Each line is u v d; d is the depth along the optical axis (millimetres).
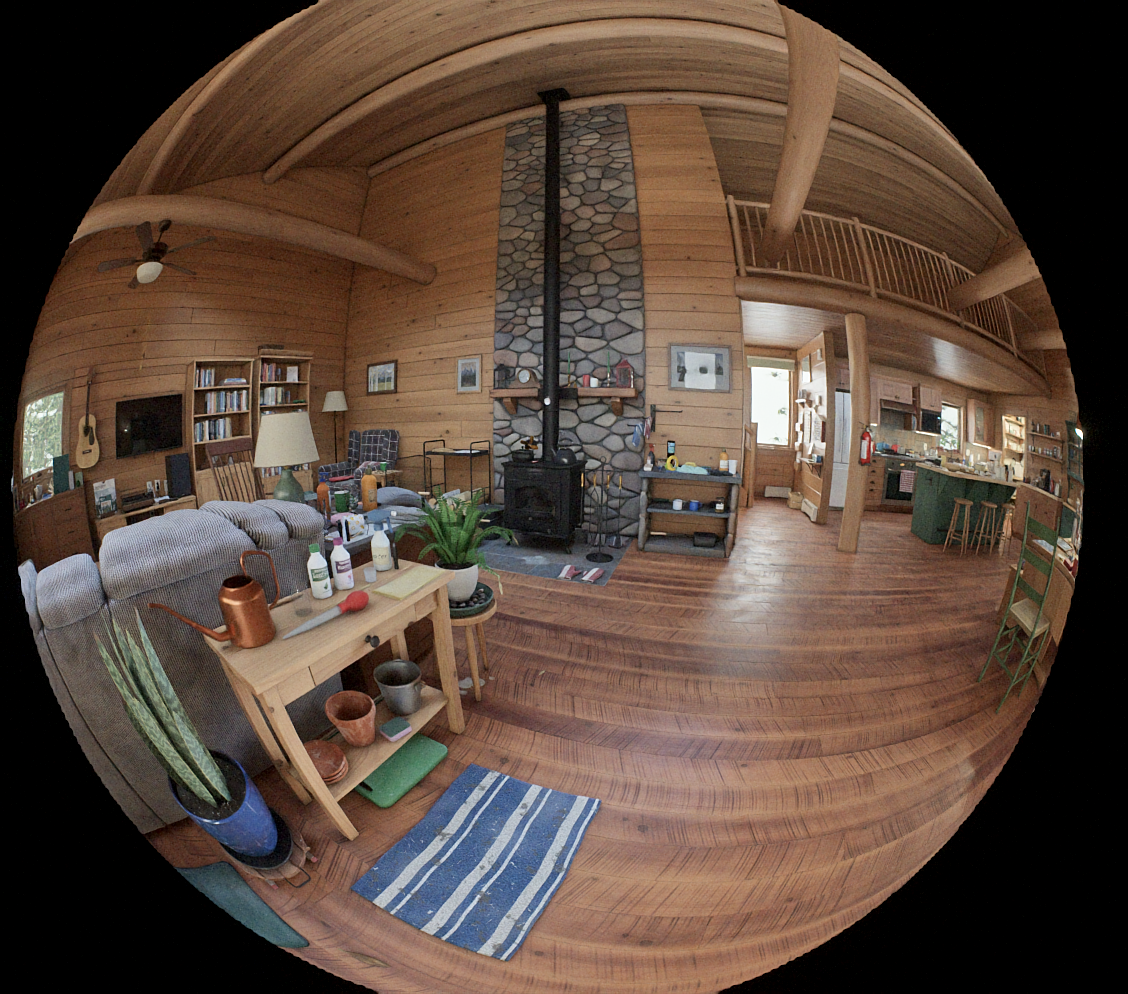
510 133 3610
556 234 3325
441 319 4419
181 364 2639
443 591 1232
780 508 5133
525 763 1189
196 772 379
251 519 912
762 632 2013
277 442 1403
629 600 2583
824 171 3147
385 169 4359
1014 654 618
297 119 1847
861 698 1202
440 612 1227
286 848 486
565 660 1901
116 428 1853
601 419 3889
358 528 1493
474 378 4365
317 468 4855
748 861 594
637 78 2458
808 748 1031
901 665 1305
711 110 2909
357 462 5022
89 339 1189
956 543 2793
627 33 1244
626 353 3704
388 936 316
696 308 3420
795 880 419
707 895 502
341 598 994
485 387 4346
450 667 1273
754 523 4394
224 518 842
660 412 3728
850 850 415
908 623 1672
